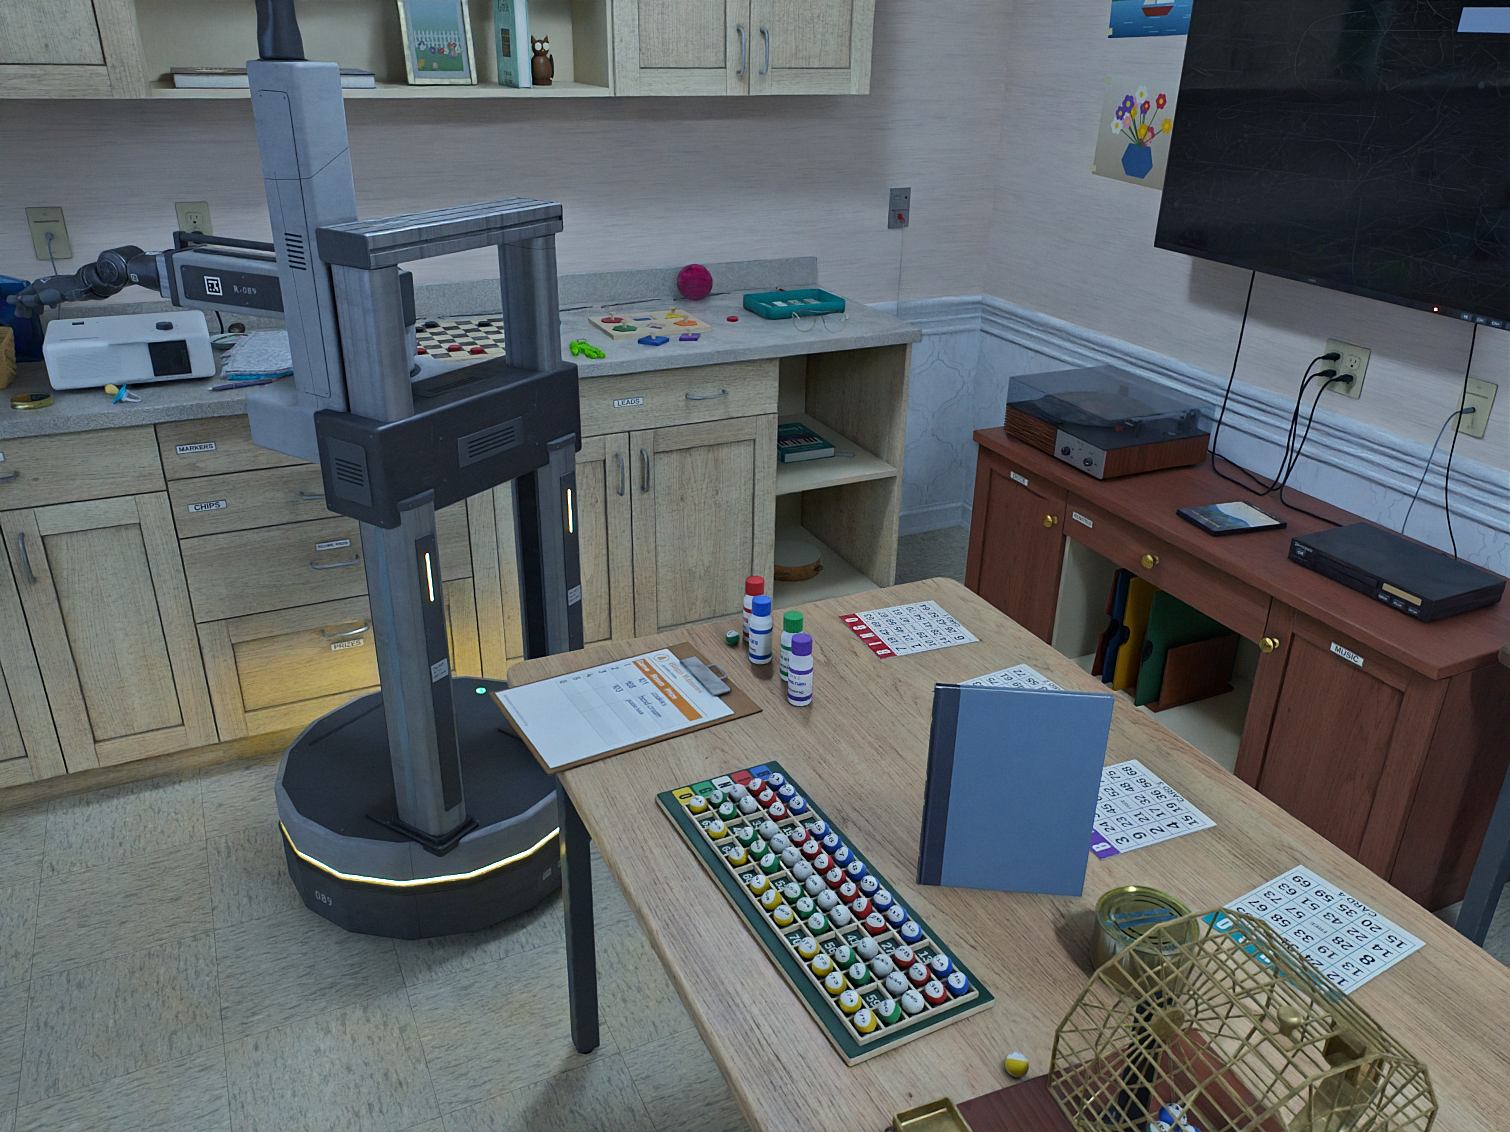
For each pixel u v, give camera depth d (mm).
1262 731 2494
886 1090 1089
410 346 2101
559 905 2384
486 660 2920
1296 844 1427
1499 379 2399
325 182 1746
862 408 3384
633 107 3158
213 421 2433
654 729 1614
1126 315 3310
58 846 2524
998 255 3780
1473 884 2197
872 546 3466
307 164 1717
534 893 2314
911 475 4041
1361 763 2292
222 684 2656
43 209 2677
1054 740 1251
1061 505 2963
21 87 2336
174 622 2557
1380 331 2617
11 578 2385
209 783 2734
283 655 2698
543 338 2078
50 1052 2035
